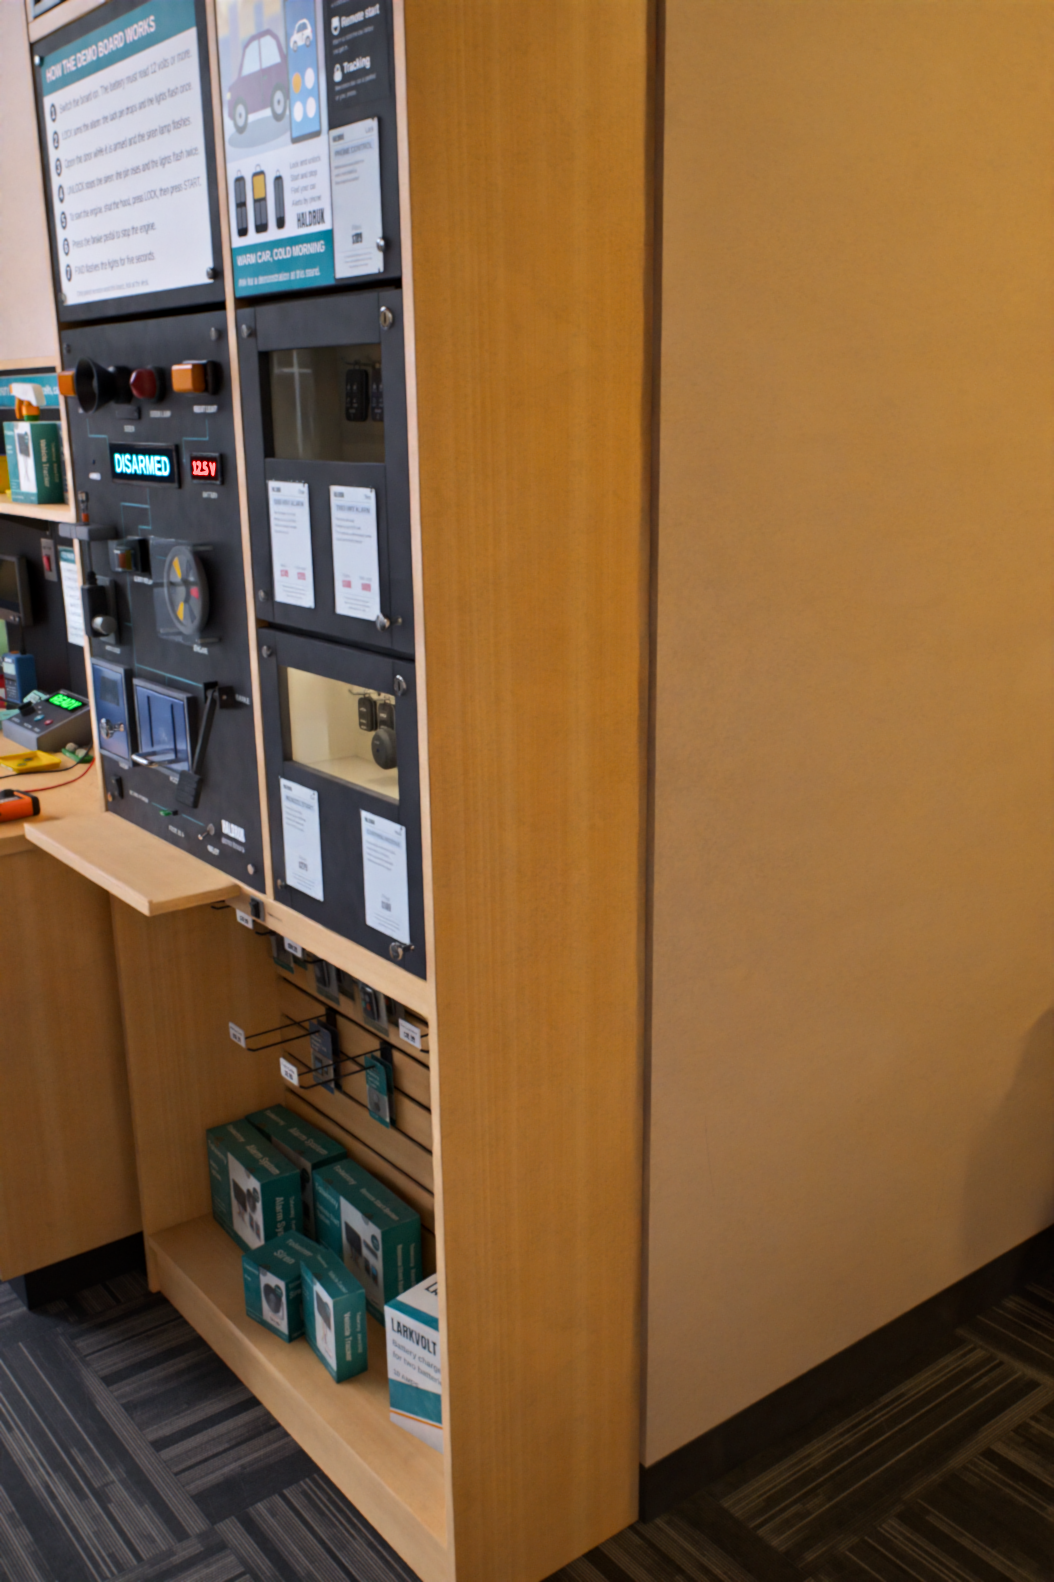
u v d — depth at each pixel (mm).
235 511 1829
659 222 1599
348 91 1463
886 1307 2376
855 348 1829
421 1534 1975
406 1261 2337
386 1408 2160
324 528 1662
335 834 1777
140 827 2285
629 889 1807
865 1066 2188
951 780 2164
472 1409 1837
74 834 2265
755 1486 2167
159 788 2194
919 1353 2466
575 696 1682
